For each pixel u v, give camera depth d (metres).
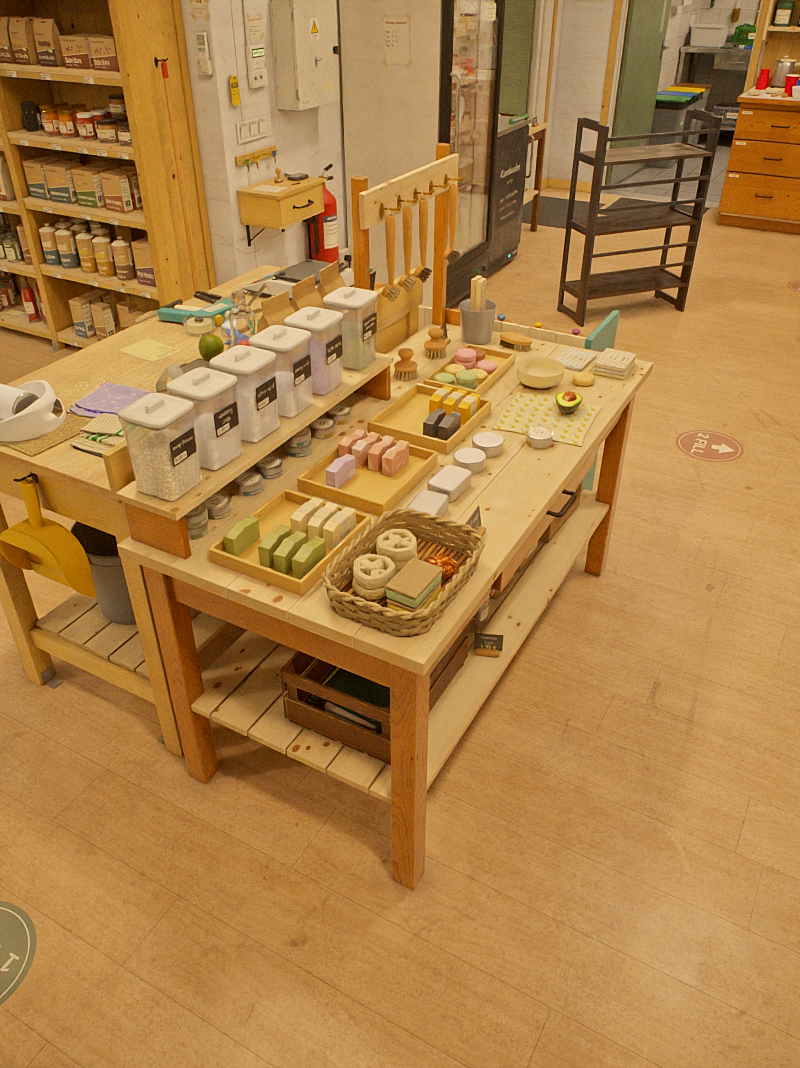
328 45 4.152
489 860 2.070
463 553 1.779
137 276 4.114
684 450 3.704
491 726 2.420
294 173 4.414
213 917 1.955
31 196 4.215
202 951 1.889
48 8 3.953
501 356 2.597
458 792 2.235
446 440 2.152
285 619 1.659
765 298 5.240
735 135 6.158
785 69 6.068
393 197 2.295
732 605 2.848
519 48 6.885
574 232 6.433
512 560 1.926
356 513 1.857
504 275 5.631
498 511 1.920
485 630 2.308
